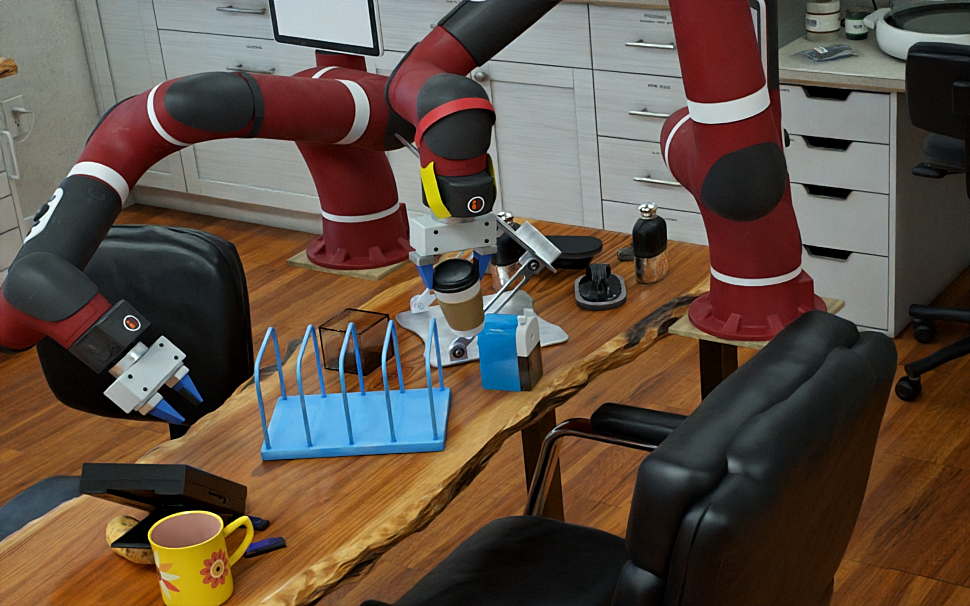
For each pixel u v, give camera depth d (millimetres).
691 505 1854
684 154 2366
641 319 2682
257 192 5219
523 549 2524
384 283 4850
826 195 4343
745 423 1937
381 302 2832
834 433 2015
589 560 2487
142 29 5214
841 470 2115
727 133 2238
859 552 3344
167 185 5436
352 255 2969
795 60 4098
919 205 4212
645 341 2643
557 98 4452
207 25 5042
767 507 1884
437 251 2203
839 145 4399
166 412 2195
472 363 2581
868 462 2242
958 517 3435
